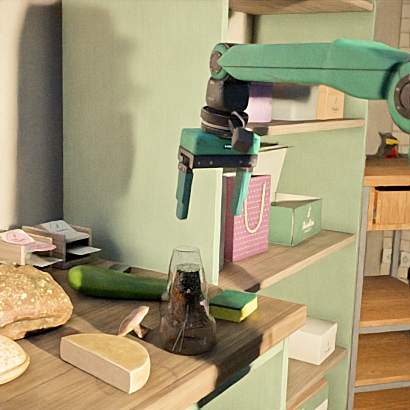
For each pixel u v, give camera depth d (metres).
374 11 1.810
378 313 2.325
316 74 0.714
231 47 0.844
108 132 1.327
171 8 1.204
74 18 1.338
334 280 1.981
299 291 2.052
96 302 1.071
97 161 1.354
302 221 1.785
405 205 2.200
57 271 1.239
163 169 1.262
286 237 1.748
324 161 1.949
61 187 1.472
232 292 1.072
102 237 1.374
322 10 1.830
